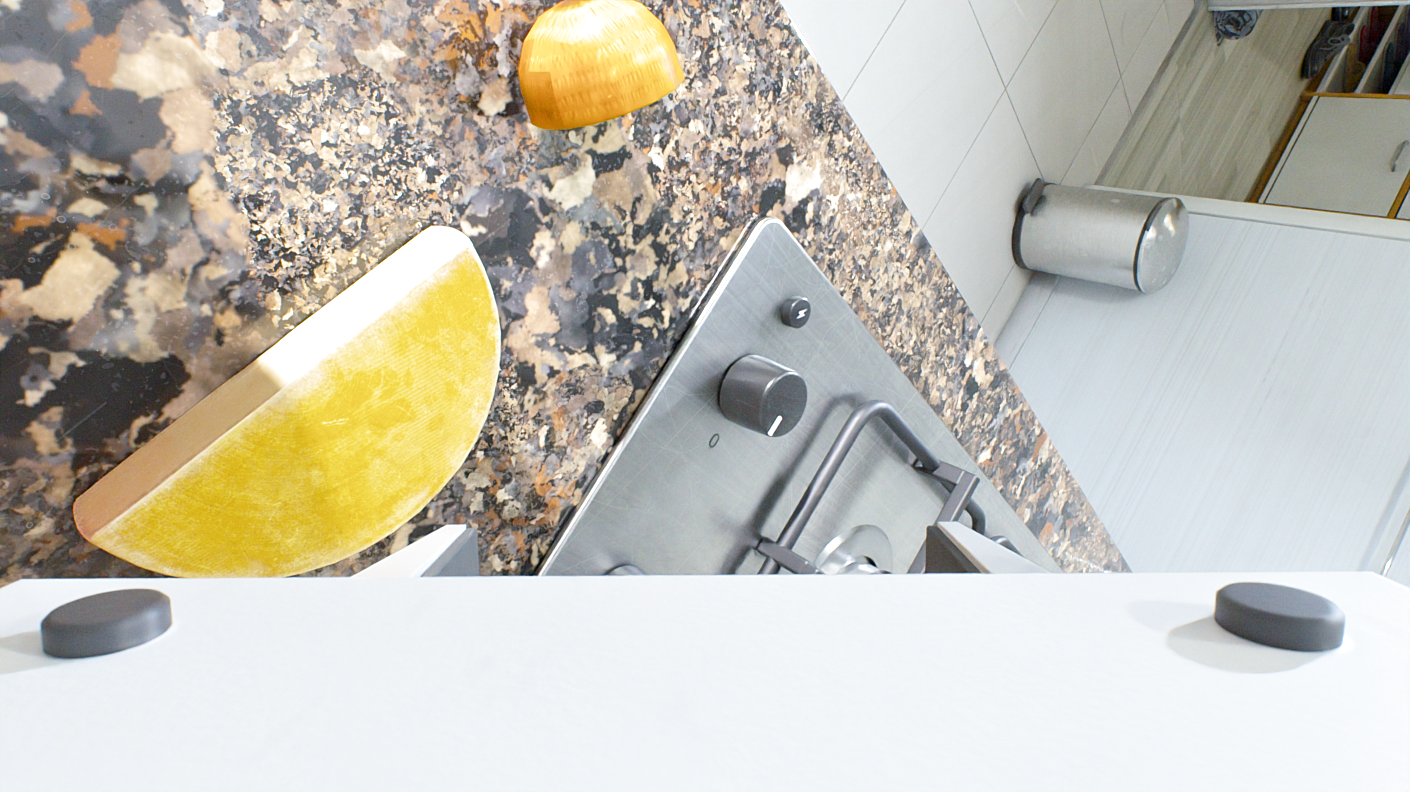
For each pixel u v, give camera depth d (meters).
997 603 0.051
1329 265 2.050
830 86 0.406
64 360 0.236
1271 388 1.993
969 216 2.176
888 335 0.498
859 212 0.448
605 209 0.341
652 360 0.381
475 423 0.297
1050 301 2.431
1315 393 1.936
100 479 0.250
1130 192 2.438
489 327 0.289
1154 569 1.952
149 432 0.255
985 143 2.128
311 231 0.269
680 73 0.286
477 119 0.295
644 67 0.270
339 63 0.261
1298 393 1.956
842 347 0.462
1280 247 2.136
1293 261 2.102
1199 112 2.952
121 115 0.229
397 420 0.276
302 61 0.254
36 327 0.230
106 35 0.222
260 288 0.264
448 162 0.292
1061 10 2.184
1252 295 2.119
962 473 0.527
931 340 0.531
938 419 0.553
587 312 0.350
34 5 0.211
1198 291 2.201
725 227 0.387
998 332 2.451
